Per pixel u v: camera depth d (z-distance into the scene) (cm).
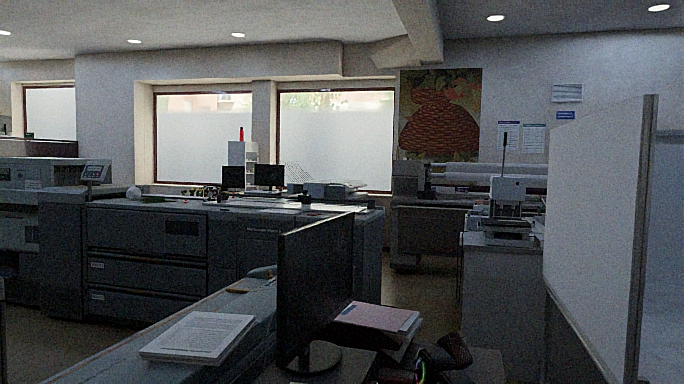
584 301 160.9
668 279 229.4
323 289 120.1
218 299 181.2
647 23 551.6
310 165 743.9
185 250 331.2
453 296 466.6
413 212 519.1
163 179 828.5
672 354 142.8
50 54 809.8
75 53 796.6
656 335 158.6
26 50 782.5
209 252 325.3
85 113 806.4
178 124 811.9
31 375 280.1
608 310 134.9
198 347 112.9
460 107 643.5
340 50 673.5
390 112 700.2
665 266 229.4
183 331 123.0
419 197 530.0
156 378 101.6
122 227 345.9
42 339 334.3
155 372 104.3
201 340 117.3
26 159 388.0
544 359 243.6
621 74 584.1
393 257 551.1
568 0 481.0
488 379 142.7
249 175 738.7
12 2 531.9
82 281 362.9
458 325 384.0
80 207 357.9
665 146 226.1
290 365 116.8
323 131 733.7
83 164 413.0
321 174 739.3
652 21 543.5
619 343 124.6
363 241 291.6
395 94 669.9
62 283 366.8
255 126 739.1
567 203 193.6
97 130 801.1
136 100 780.2
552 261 219.7
